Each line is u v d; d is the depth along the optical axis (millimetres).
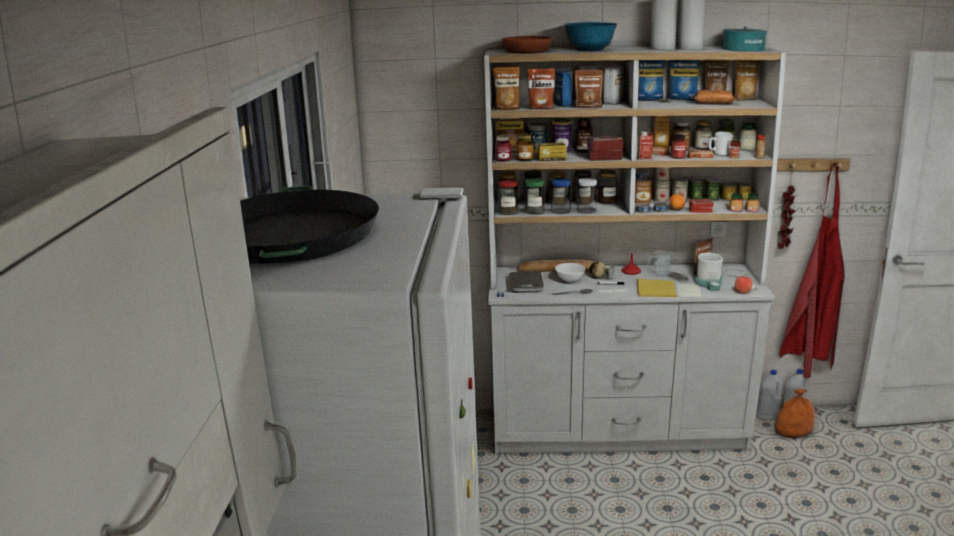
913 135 3343
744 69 3442
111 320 815
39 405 672
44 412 680
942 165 3401
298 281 1342
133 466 849
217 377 1122
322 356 1341
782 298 3934
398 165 3787
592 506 3473
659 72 3474
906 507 3287
